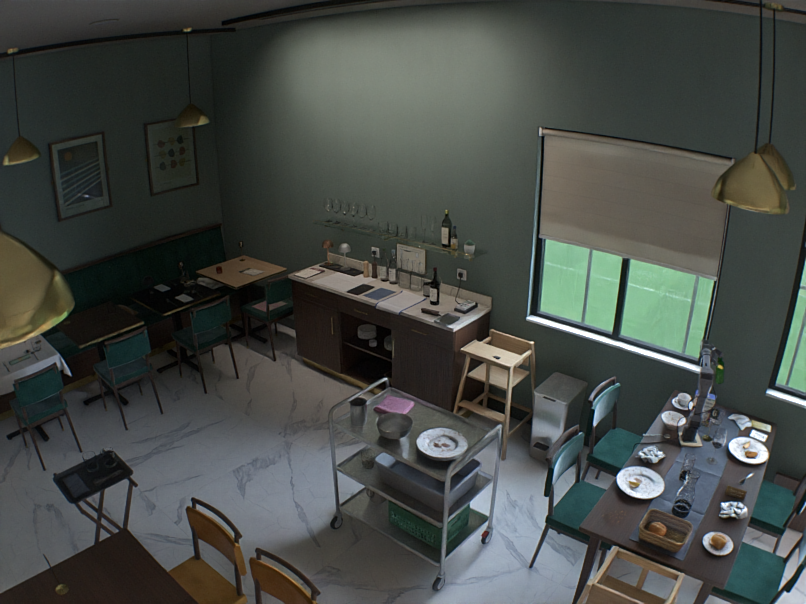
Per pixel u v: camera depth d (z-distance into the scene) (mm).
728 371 3447
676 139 3229
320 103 5142
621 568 3219
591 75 3457
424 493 3143
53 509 3705
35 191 4935
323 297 5181
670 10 2932
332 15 4697
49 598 2134
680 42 2974
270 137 5749
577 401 4103
